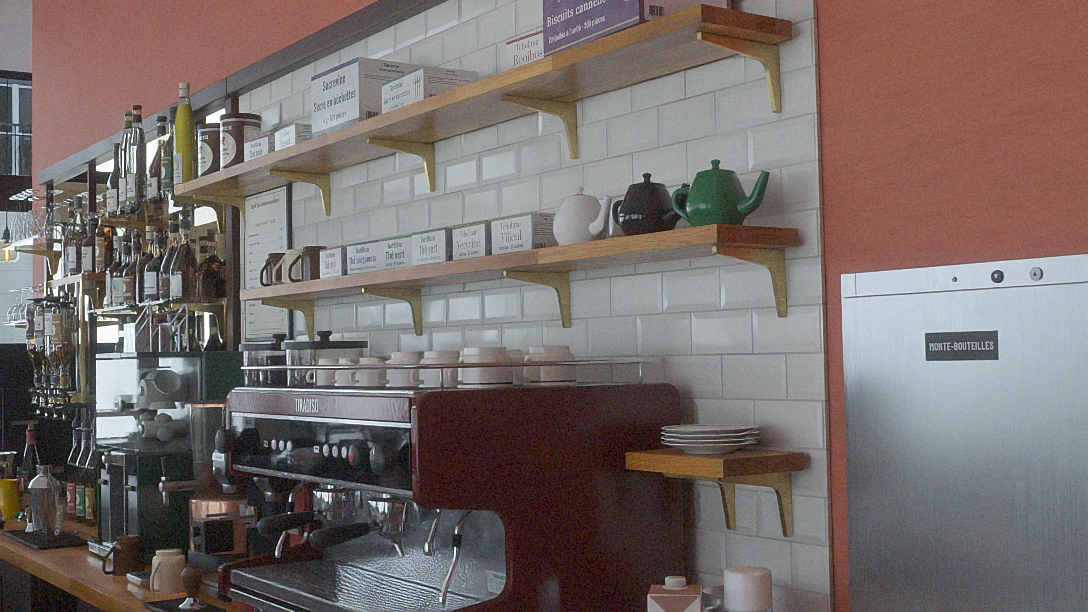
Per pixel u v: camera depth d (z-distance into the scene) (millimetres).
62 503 4926
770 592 1722
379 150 3054
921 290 1848
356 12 3217
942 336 1795
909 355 1842
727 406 2177
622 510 2129
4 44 7372
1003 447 1714
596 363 2150
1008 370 1708
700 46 2081
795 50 2054
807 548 2026
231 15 4025
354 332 3301
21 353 5058
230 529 3117
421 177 3025
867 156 1945
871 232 1938
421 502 1913
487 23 2796
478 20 2826
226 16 4059
